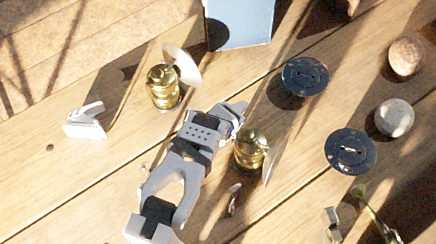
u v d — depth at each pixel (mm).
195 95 836
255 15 811
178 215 462
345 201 724
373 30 902
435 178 739
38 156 782
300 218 712
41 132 806
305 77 805
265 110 815
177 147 528
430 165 751
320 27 910
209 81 851
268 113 812
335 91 831
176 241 484
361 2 925
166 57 783
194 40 903
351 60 866
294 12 932
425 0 938
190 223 714
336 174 748
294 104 820
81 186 751
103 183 753
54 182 756
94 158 777
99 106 809
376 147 771
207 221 715
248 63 870
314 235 698
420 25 904
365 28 905
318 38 896
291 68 818
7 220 725
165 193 740
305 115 807
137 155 780
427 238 691
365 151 729
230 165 762
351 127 792
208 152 526
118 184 751
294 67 821
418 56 823
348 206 720
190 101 830
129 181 753
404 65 820
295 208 721
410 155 761
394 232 649
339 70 855
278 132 791
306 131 791
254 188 740
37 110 830
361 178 743
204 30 868
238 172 755
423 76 842
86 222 720
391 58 838
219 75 857
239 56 879
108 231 711
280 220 712
